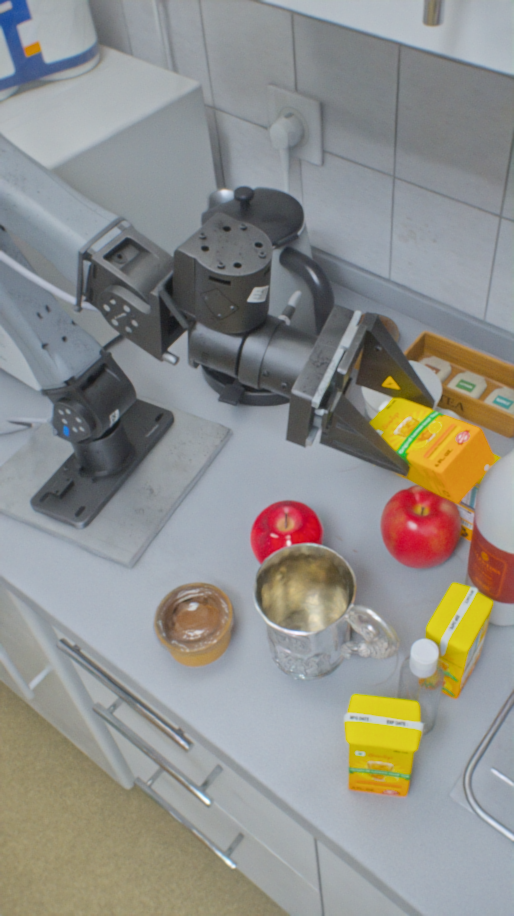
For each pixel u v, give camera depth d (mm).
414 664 662
